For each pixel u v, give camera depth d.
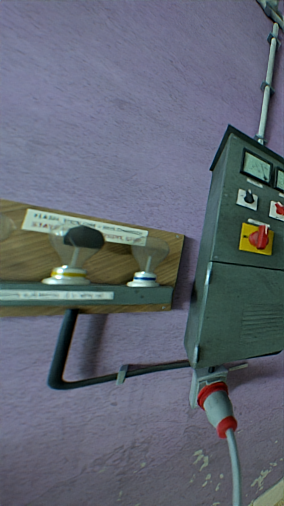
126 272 0.440
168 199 0.520
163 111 0.522
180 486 0.509
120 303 0.340
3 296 0.261
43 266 0.362
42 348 0.370
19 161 0.362
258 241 0.442
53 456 0.373
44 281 0.309
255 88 0.726
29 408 0.357
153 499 0.471
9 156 0.355
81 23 0.425
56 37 0.400
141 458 0.459
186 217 0.548
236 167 0.443
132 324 0.459
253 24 0.733
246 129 0.692
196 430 0.541
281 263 0.519
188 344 0.452
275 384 0.726
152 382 0.480
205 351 0.381
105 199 0.438
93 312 0.403
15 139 0.360
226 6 0.661
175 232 0.528
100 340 0.422
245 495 0.628
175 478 0.503
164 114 0.523
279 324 0.501
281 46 0.825
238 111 0.673
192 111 0.572
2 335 0.341
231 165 0.435
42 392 0.368
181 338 0.526
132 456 0.449
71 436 0.389
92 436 0.408
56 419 0.377
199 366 0.372
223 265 0.412
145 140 0.492
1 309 0.330
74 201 0.406
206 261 0.431
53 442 0.374
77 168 0.411
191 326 0.458
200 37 0.597
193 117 0.573
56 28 0.400
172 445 0.502
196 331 0.396
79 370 0.400
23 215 0.349
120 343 0.444
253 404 0.661
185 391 0.527
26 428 0.354
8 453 0.340
